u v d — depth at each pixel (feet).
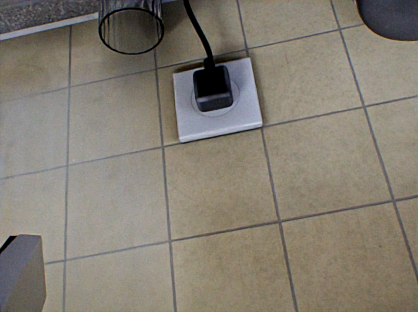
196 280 1.584
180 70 1.978
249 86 1.848
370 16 1.339
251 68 1.888
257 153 1.752
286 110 1.811
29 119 1.996
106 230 1.717
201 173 1.754
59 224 1.758
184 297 1.566
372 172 1.648
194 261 1.613
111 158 1.846
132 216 1.724
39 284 0.355
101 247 1.691
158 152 1.823
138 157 1.828
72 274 1.665
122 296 1.601
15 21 2.181
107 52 2.087
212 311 1.532
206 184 1.731
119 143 1.870
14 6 2.093
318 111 1.787
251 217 1.648
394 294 1.465
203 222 1.669
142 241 1.676
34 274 0.342
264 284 1.542
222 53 1.981
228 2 2.099
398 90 1.770
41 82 2.074
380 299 1.465
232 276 1.570
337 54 1.885
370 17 1.342
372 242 1.544
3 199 1.845
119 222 1.722
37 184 1.850
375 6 1.306
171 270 1.613
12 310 0.297
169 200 1.728
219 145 1.793
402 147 1.670
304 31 1.961
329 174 1.670
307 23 1.976
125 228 1.708
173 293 1.578
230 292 1.549
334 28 1.942
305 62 1.893
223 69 1.803
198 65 1.974
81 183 1.819
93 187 1.803
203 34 1.925
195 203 1.706
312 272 1.534
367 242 1.546
